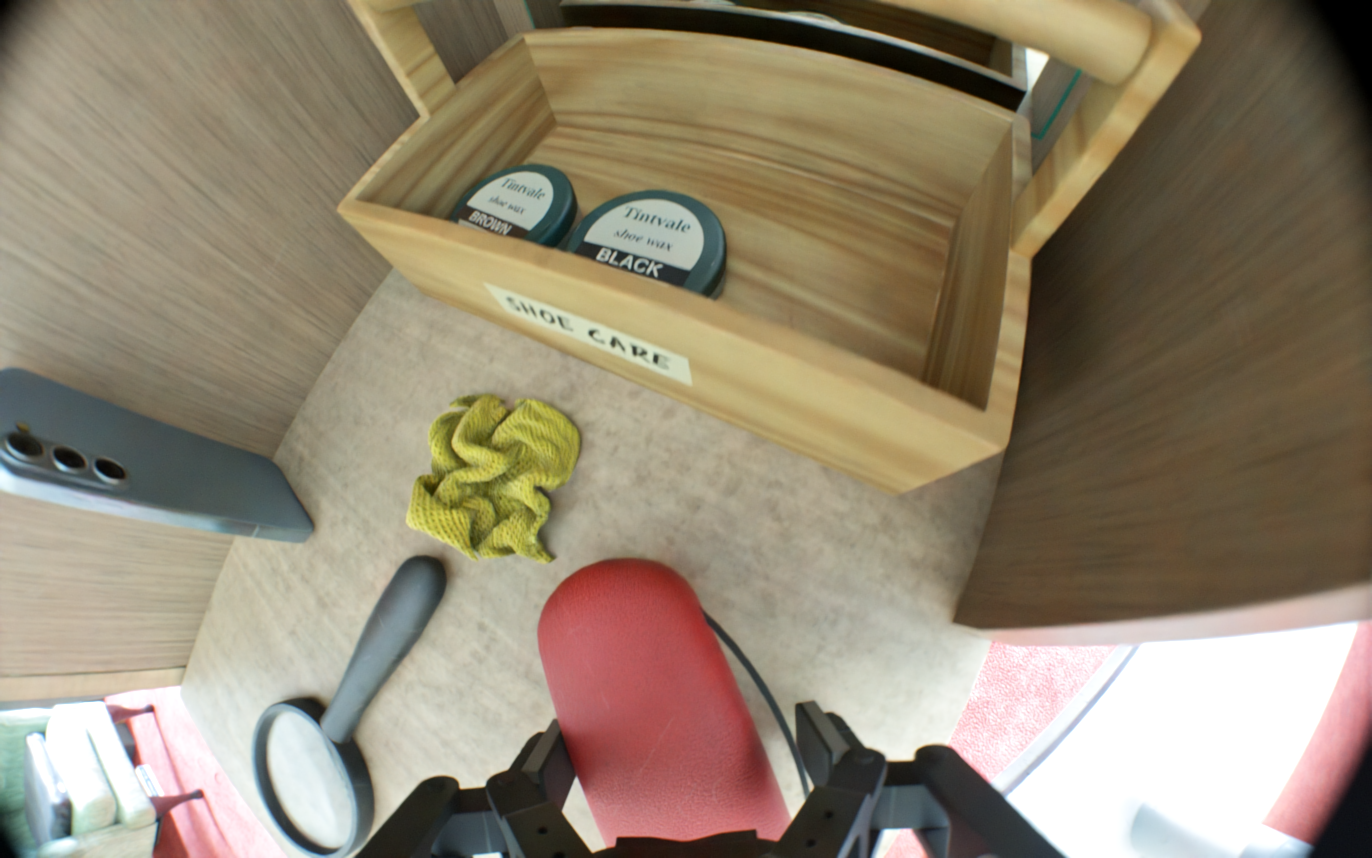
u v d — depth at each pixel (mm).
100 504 82
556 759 107
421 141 173
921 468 119
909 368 164
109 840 428
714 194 209
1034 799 286
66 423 82
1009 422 88
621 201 185
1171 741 261
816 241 191
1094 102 62
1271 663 243
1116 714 294
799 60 149
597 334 151
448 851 74
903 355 166
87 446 86
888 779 81
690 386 156
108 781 553
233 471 161
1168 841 186
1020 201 102
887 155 171
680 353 132
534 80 214
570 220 196
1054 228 88
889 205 193
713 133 209
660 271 168
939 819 71
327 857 117
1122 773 267
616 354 161
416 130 168
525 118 224
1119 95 52
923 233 185
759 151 207
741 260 192
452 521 153
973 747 678
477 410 175
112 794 527
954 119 137
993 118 126
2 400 58
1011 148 119
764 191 205
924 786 74
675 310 110
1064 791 280
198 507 122
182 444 139
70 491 71
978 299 120
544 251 124
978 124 132
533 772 95
